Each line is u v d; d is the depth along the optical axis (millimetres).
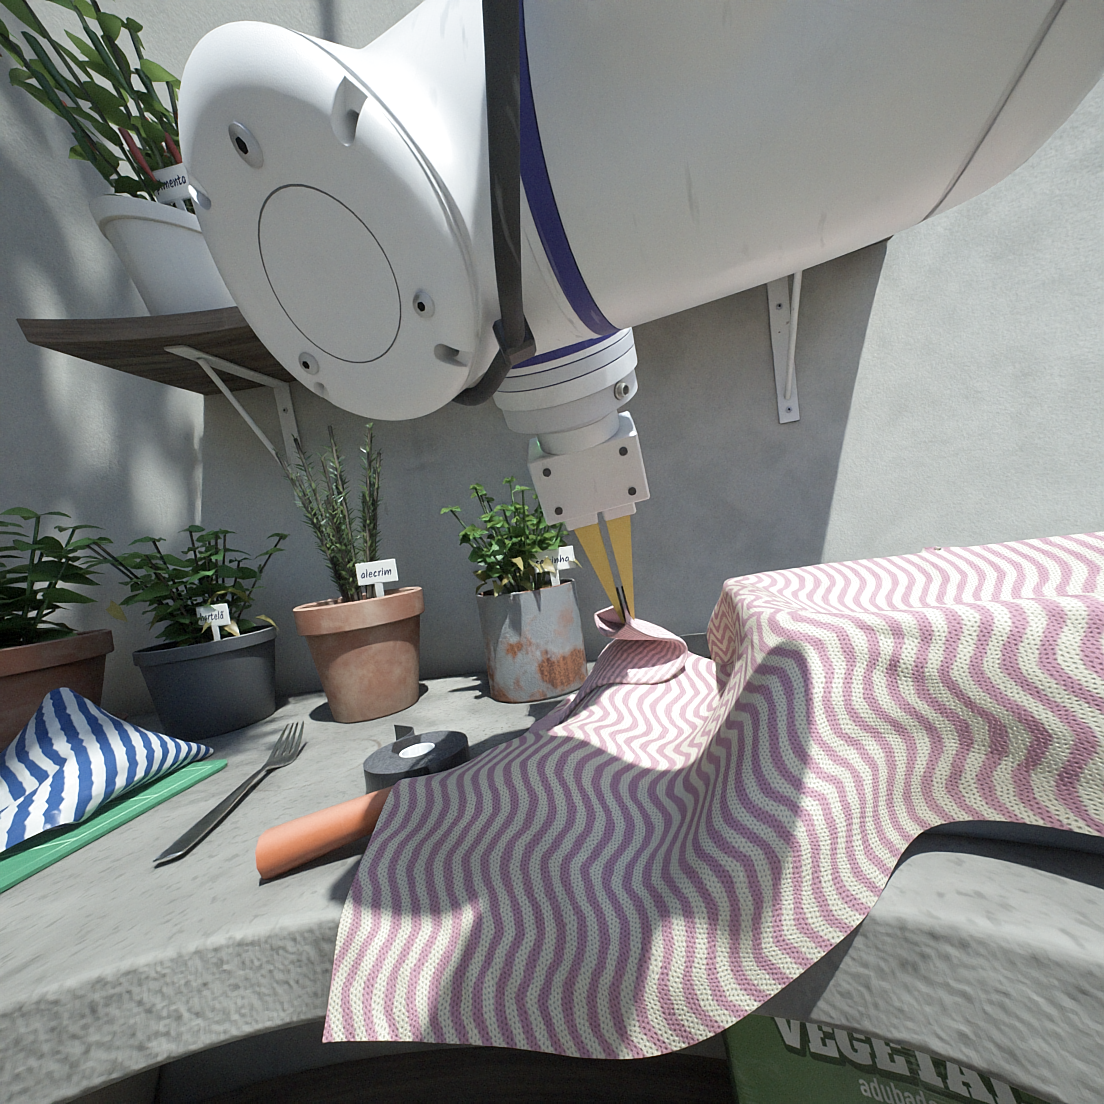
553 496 406
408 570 860
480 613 677
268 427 880
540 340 224
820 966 279
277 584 901
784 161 160
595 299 200
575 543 810
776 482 755
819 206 168
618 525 441
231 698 732
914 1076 561
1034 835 310
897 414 724
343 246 190
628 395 367
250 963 334
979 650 279
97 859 468
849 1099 570
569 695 654
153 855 448
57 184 894
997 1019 269
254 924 336
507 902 307
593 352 336
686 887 275
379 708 680
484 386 221
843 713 284
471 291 191
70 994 349
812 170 161
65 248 903
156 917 370
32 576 777
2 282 922
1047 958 263
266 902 352
